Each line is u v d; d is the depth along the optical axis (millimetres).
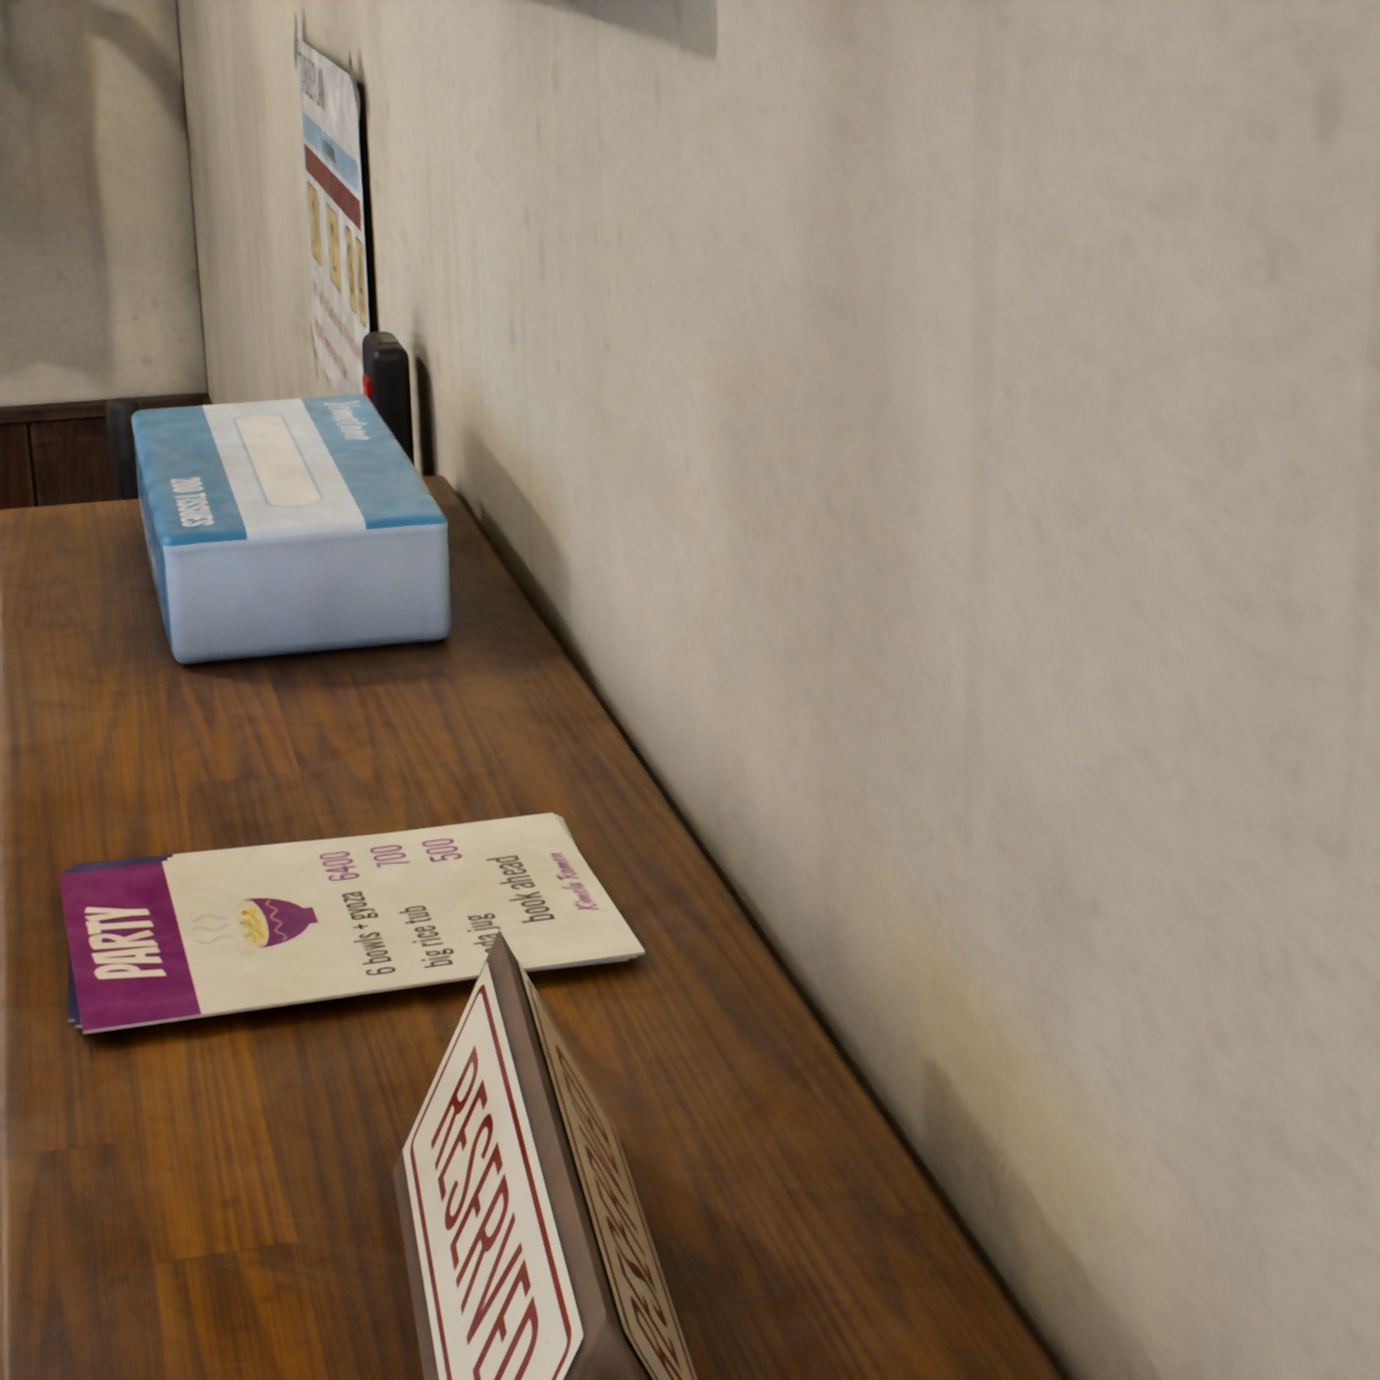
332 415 1089
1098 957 478
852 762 620
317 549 923
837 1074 622
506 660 929
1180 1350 458
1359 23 352
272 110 1898
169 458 1021
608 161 816
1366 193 355
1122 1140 475
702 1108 607
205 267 2841
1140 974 459
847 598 611
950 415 528
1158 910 449
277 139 1882
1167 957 447
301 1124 603
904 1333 517
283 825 781
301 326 1844
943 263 523
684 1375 476
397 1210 565
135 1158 589
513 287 1002
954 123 509
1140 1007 461
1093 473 458
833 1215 560
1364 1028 379
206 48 2496
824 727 640
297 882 728
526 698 889
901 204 545
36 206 2908
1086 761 474
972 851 541
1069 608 475
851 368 590
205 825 782
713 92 684
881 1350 511
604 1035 644
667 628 799
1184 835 435
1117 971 470
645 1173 579
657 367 778
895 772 587
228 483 981
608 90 806
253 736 857
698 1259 544
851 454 596
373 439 1046
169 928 699
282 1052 638
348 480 982
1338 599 374
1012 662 507
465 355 1133
